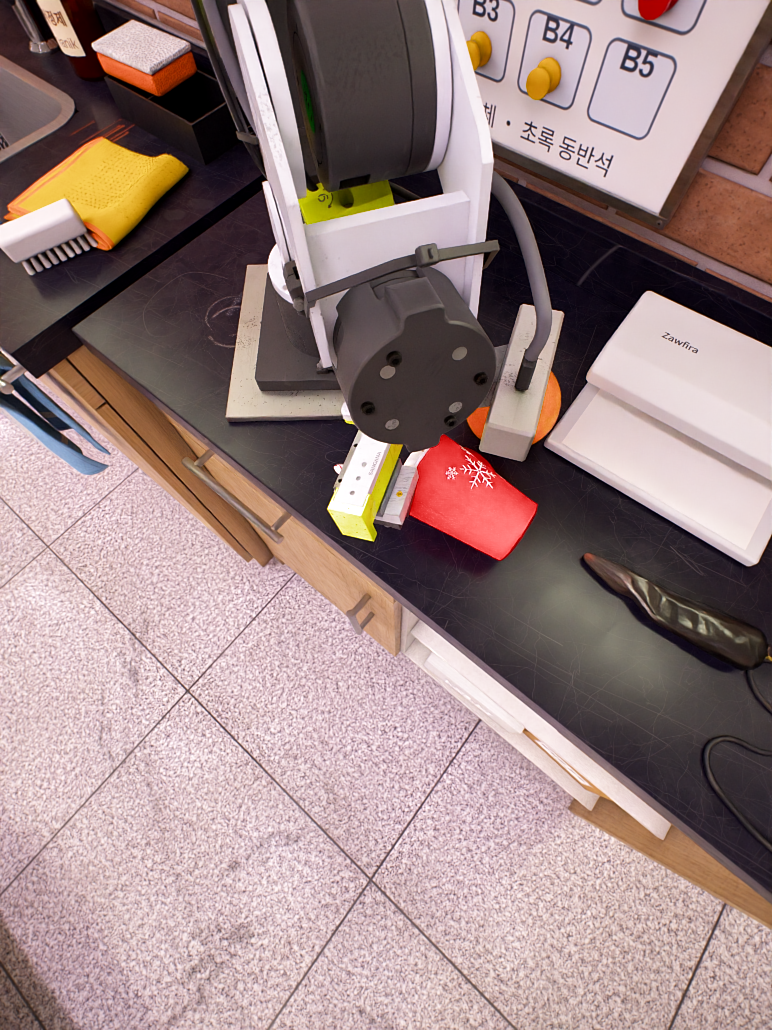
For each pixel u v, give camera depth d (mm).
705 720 341
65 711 1190
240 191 584
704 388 343
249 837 1077
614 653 360
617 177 413
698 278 429
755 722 340
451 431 440
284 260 339
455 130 168
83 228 521
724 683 350
